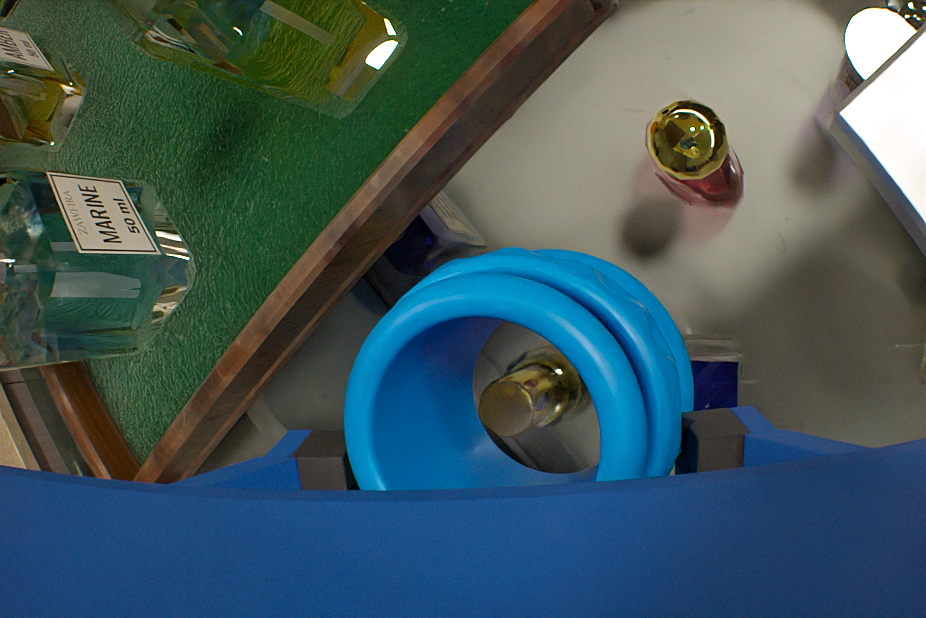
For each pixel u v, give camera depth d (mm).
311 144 159
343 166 156
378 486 107
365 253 152
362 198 137
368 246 150
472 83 129
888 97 110
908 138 109
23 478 74
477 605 52
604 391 94
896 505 57
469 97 129
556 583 54
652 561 56
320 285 148
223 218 169
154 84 179
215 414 160
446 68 147
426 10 149
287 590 54
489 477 135
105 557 57
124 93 184
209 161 171
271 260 164
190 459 171
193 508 70
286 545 62
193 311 174
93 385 191
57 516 65
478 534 64
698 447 108
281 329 151
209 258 171
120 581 53
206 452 176
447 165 145
